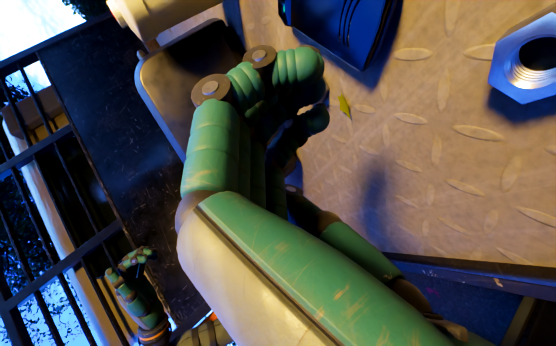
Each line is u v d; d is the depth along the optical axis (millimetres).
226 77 65
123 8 201
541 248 126
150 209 1385
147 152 1479
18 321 1135
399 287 66
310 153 342
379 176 228
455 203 164
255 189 91
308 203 116
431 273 218
